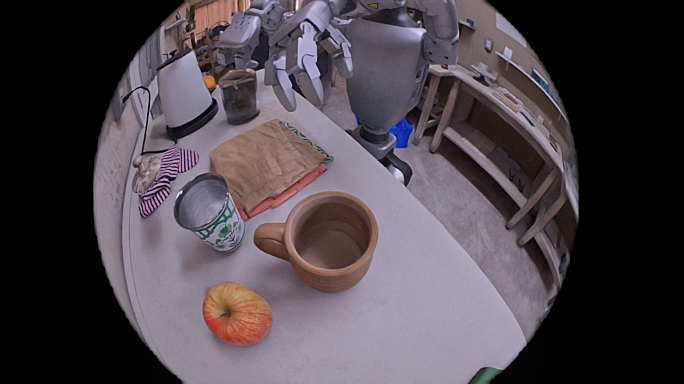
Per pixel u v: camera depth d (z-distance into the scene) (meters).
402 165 0.635
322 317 0.219
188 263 0.244
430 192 1.479
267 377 0.162
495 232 1.261
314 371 0.174
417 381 0.157
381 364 0.180
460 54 1.376
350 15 0.243
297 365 0.178
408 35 0.318
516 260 1.098
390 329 0.209
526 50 0.641
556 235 0.893
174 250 0.253
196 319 0.195
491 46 0.998
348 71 0.262
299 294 0.235
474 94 1.106
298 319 0.216
